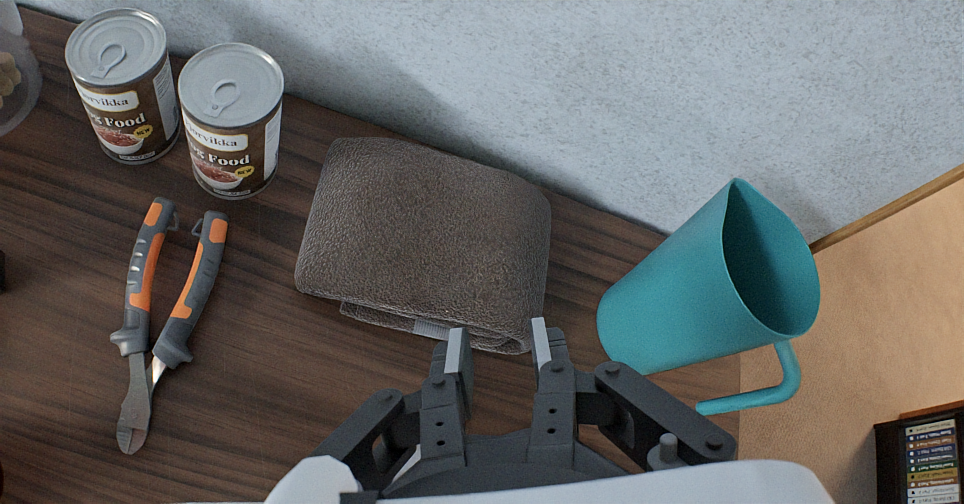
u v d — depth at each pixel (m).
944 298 2.114
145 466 0.327
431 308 0.411
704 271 0.363
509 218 0.459
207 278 0.374
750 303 0.440
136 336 0.341
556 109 0.469
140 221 0.393
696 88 0.410
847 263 1.863
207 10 0.428
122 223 0.387
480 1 0.381
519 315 0.432
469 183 0.464
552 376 0.178
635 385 0.164
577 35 0.391
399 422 0.178
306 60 0.469
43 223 0.361
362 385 0.408
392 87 0.483
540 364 0.190
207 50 0.352
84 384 0.332
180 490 0.330
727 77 0.392
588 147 0.505
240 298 0.401
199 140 0.355
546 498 0.050
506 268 0.438
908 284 2.007
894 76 0.342
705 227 0.380
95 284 0.362
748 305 0.442
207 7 0.424
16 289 0.335
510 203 0.466
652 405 0.153
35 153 0.378
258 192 0.438
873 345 1.742
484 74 0.448
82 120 0.404
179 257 0.395
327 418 0.389
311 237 0.418
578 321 0.499
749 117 0.423
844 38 0.329
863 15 0.308
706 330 0.376
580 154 0.517
